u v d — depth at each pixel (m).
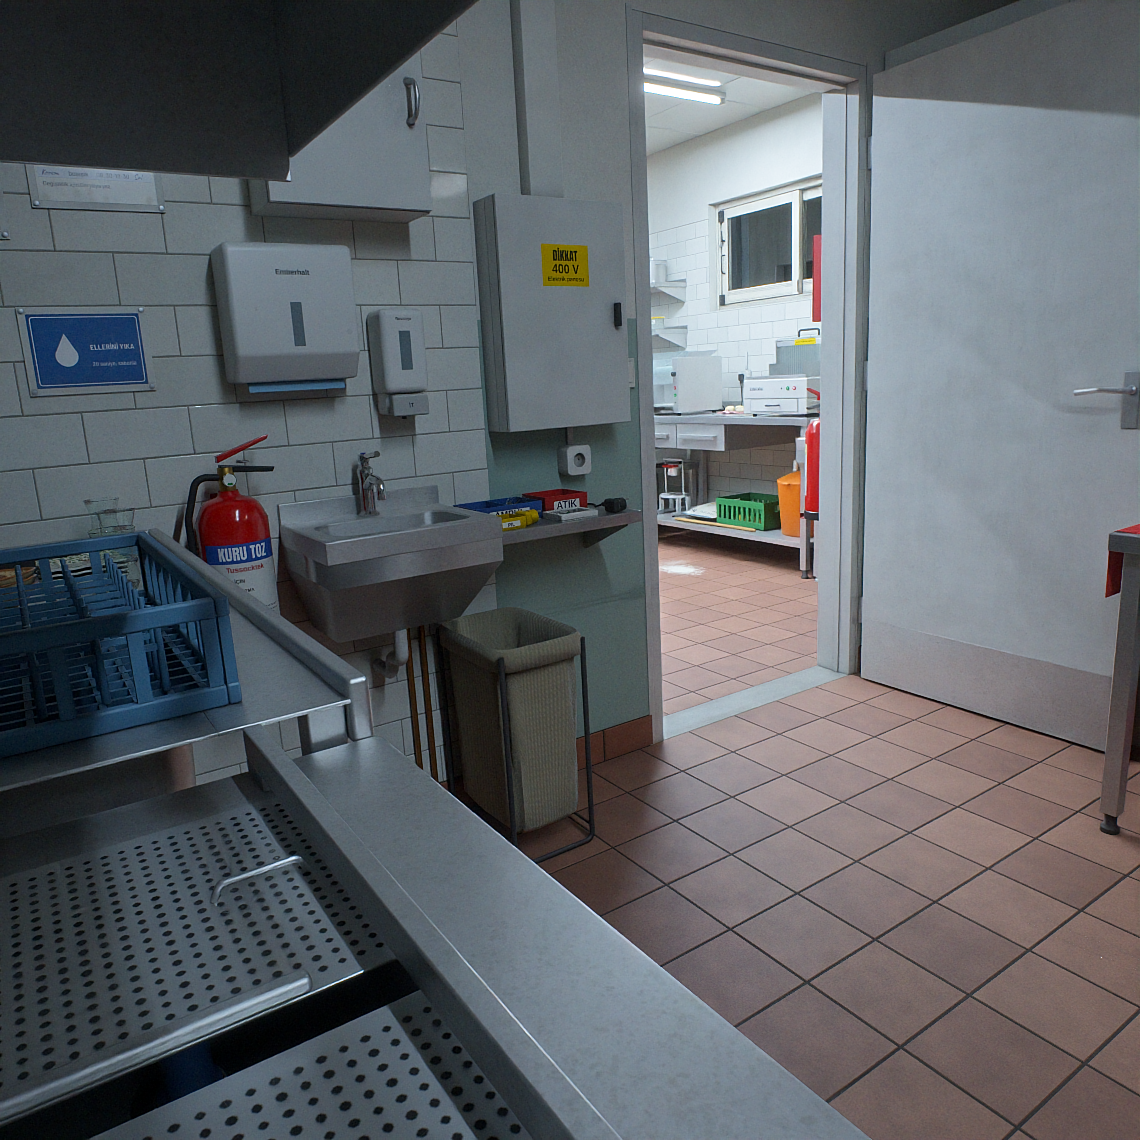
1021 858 1.963
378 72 0.504
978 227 2.501
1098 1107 1.295
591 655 2.500
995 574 2.635
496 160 2.098
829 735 2.683
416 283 2.031
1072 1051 1.405
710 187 5.675
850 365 2.965
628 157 2.309
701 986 1.612
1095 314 2.275
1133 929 1.695
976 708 2.763
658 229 6.163
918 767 2.437
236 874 0.537
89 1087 0.389
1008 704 2.667
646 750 2.649
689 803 2.307
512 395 2.095
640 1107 0.367
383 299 1.991
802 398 4.481
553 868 2.033
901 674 2.985
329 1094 0.379
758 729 2.758
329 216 1.860
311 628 2.017
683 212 5.924
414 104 1.814
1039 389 2.432
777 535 4.902
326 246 1.794
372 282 1.971
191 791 0.689
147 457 1.766
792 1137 0.348
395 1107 0.371
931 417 2.730
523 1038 0.357
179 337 1.765
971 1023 1.480
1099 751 2.467
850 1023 1.498
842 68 2.704
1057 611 2.492
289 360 1.790
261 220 1.818
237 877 0.535
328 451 1.975
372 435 2.029
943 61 2.503
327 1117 0.367
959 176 2.522
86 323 1.663
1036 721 2.599
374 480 1.915
